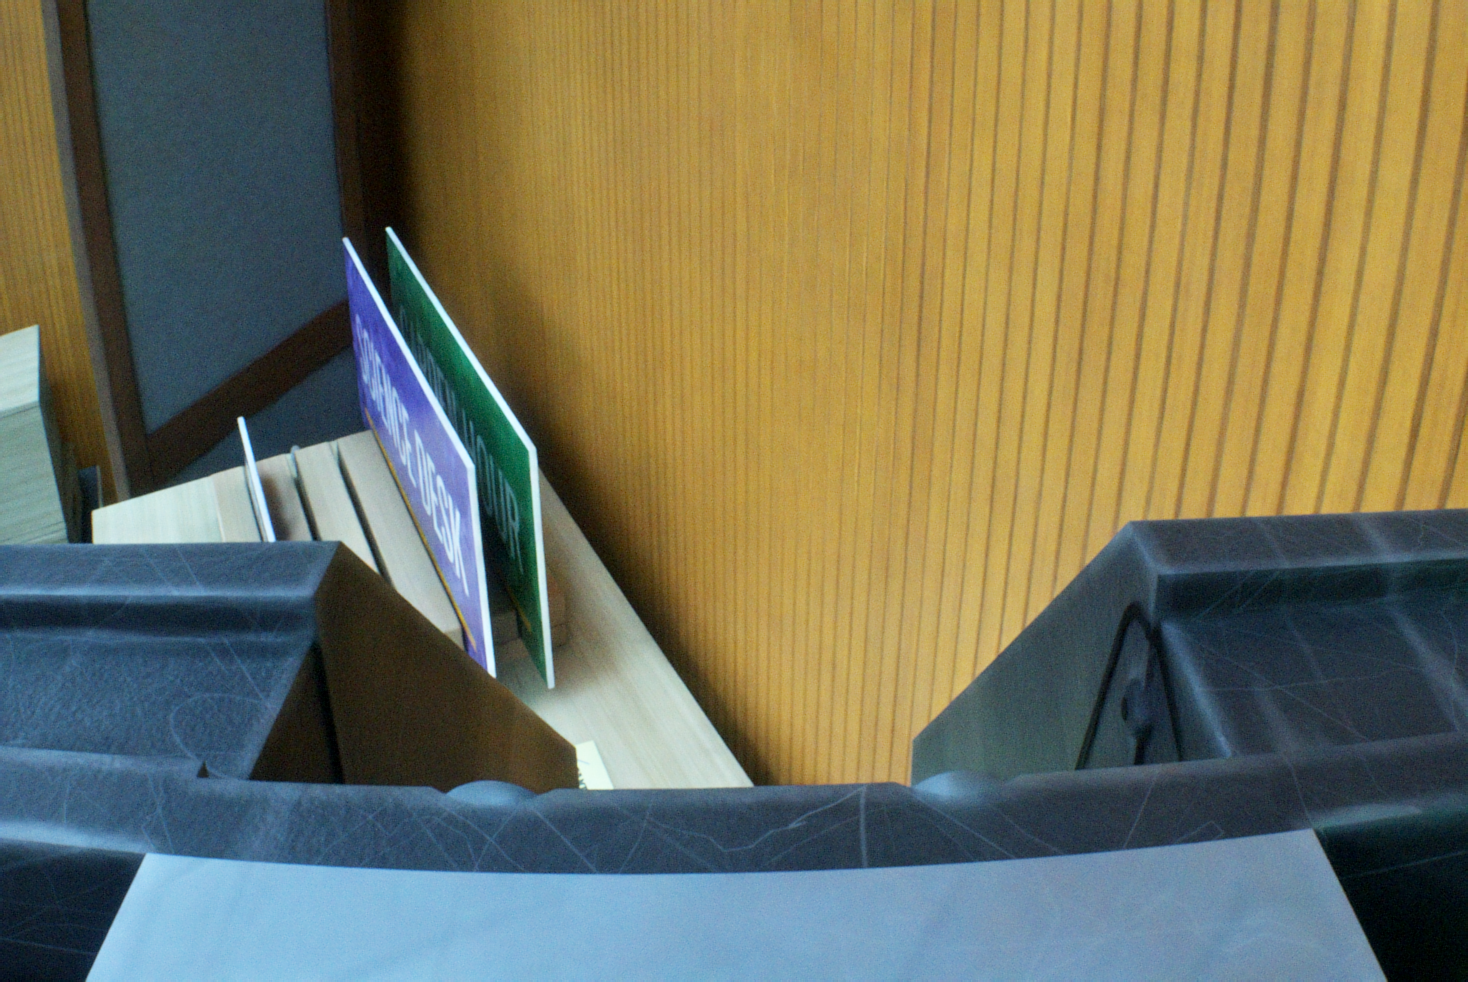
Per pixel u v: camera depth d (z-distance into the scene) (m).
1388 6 0.328
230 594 0.057
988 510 0.579
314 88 1.328
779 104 0.680
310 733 0.057
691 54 0.766
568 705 0.897
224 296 1.261
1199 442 0.446
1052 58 0.476
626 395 0.986
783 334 0.730
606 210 0.950
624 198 0.912
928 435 0.613
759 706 0.867
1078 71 0.464
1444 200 0.326
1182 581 0.057
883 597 0.684
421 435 0.914
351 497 1.084
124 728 0.051
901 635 0.674
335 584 0.060
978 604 0.601
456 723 0.086
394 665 0.071
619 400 1.003
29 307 2.074
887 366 0.635
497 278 1.267
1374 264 0.356
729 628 0.888
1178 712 0.055
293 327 1.375
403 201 1.636
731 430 0.821
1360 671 0.053
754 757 0.893
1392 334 0.355
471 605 0.862
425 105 1.430
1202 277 0.428
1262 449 0.417
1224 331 0.423
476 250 1.325
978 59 0.518
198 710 0.053
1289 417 0.403
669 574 0.976
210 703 0.053
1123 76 0.442
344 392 1.483
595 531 1.125
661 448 0.940
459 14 1.230
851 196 0.633
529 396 1.238
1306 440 0.397
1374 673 0.053
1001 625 0.587
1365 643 0.055
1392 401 0.360
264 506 0.922
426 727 0.077
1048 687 0.079
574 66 0.955
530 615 0.888
